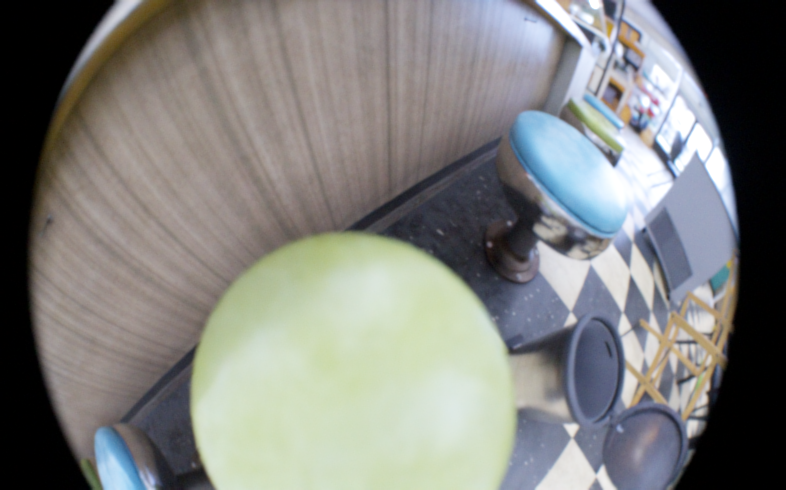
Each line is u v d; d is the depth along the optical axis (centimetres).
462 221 75.0
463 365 16.0
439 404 14.8
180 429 40.3
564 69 66.2
